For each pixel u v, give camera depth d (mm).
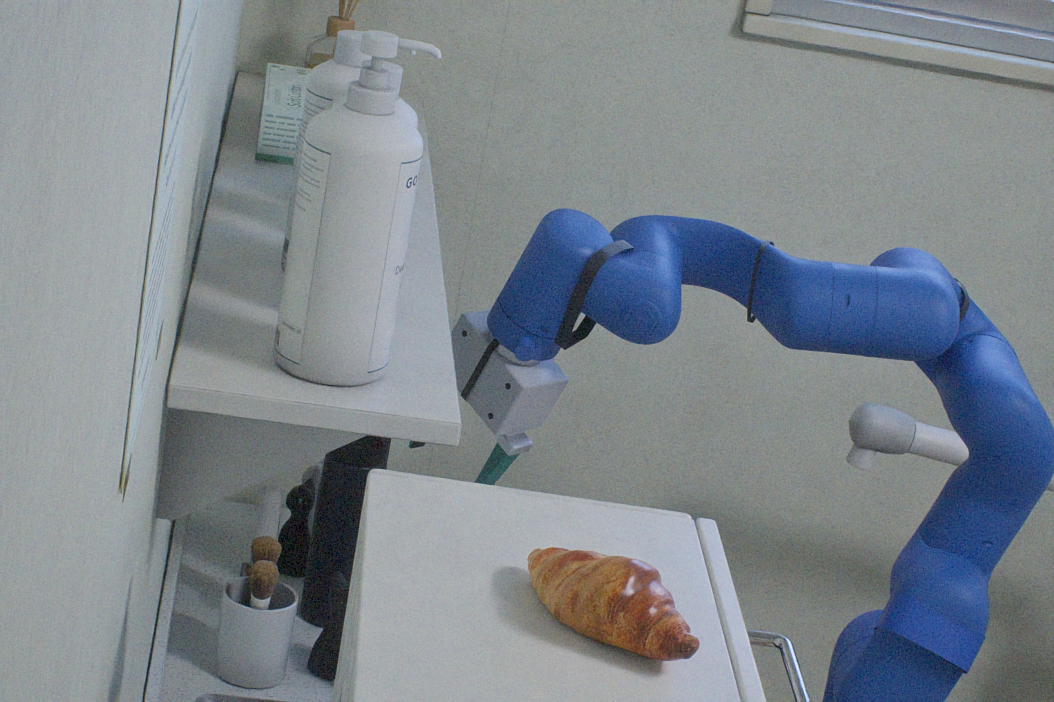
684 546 1361
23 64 438
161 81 966
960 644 2035
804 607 2830
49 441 633
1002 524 2078
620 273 1994
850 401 2733
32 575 633
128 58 737
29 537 607
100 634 1098
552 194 2611
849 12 2576
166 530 2241
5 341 478
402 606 1218
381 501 1346
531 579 1260
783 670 2861
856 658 2108
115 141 734
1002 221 2663
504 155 2590
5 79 412
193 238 1799
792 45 2567
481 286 2645
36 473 603
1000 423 2011
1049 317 2712
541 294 2016
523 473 2735
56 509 695
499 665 1172
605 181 2610
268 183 2120
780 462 2755
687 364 2699
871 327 2009
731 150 2607
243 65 2529
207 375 1625
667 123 2590
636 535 1364
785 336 2026
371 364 1653
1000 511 2070
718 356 2699
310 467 2596
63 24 505
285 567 2546
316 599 2434
